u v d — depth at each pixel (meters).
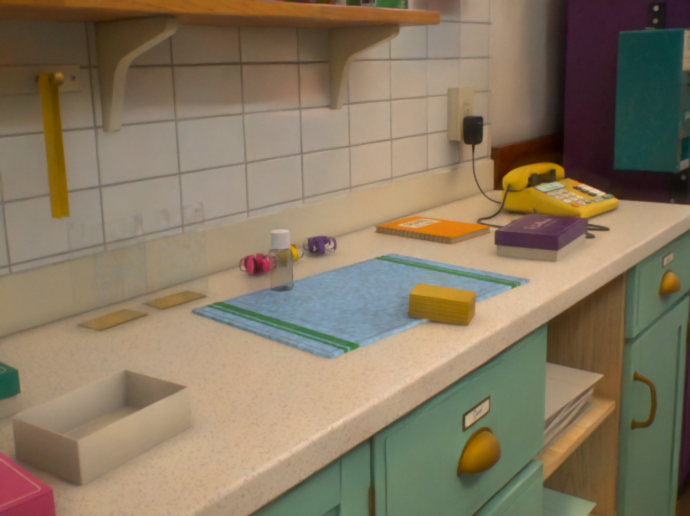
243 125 1.415
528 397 1.193
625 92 2.045
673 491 1.973
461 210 1.896
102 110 1.175
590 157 2.308
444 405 0.987
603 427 1.635
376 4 1.470
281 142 1.495
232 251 1.407
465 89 1.955
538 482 1.258
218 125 1.364
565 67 2.534
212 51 1.337
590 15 2.239
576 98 2.304
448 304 1.068
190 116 1.313
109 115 1.166
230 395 0.863
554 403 1.440
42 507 0.626
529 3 2.284
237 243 1.415
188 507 0.644
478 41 2.054
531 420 1.211
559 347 1.665
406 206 1.842
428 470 0.971
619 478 1.648
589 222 1.711
